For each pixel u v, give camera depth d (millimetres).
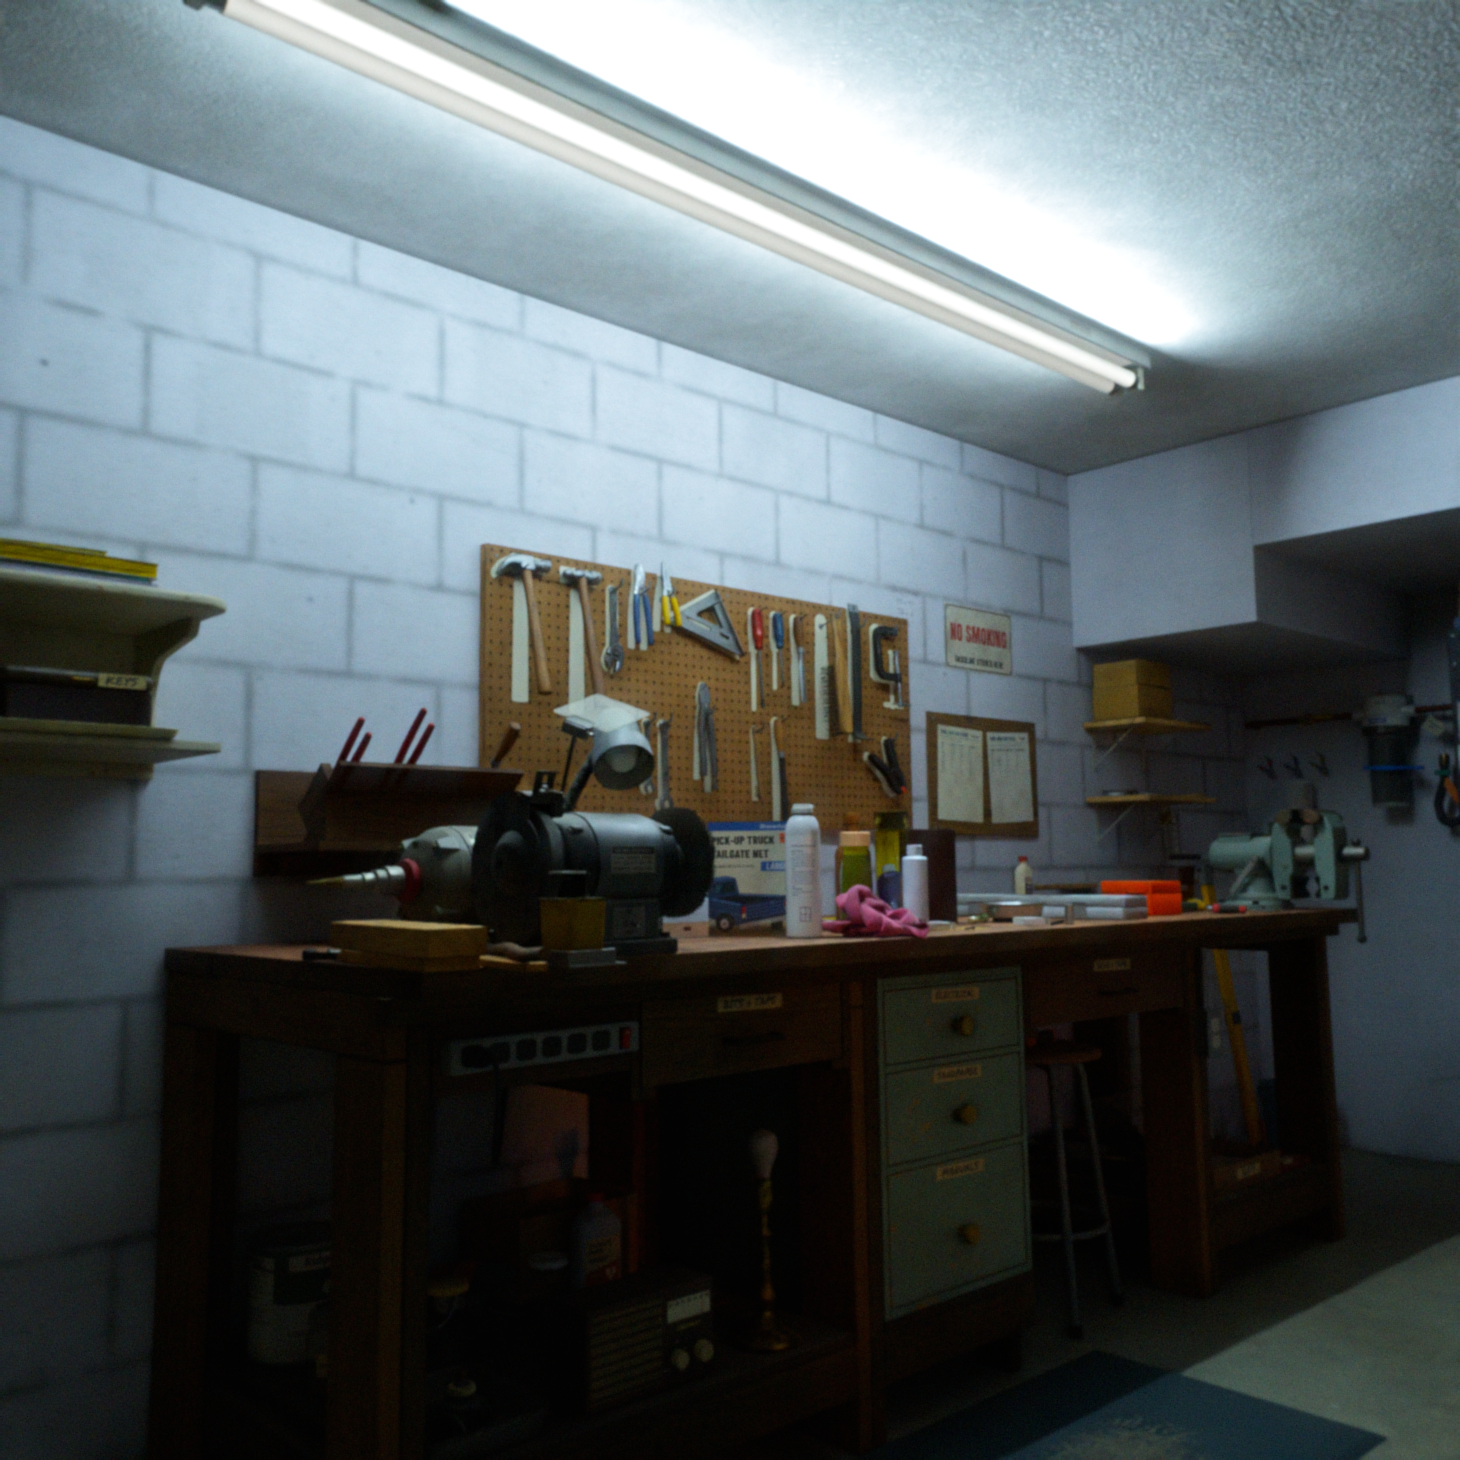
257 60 2198
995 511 4279
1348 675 5012
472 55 2117
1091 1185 3539
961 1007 2690
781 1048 2339
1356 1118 4898
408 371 2862
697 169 2461
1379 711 4757
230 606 2556
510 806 1968
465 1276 2515
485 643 2914
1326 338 3408
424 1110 1866
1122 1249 3639
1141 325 3304
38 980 2281
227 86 2270
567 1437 1987
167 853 2440
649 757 2161
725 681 3382
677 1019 2185
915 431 4032
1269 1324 3052
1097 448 4273
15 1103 2244
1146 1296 3247
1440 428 3714
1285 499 4017
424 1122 1864
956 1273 2611
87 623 2293
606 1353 2077
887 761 3782
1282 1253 3599
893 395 3767
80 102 2317
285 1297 2302
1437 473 3711
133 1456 2326
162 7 2067
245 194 2626
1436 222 2805
